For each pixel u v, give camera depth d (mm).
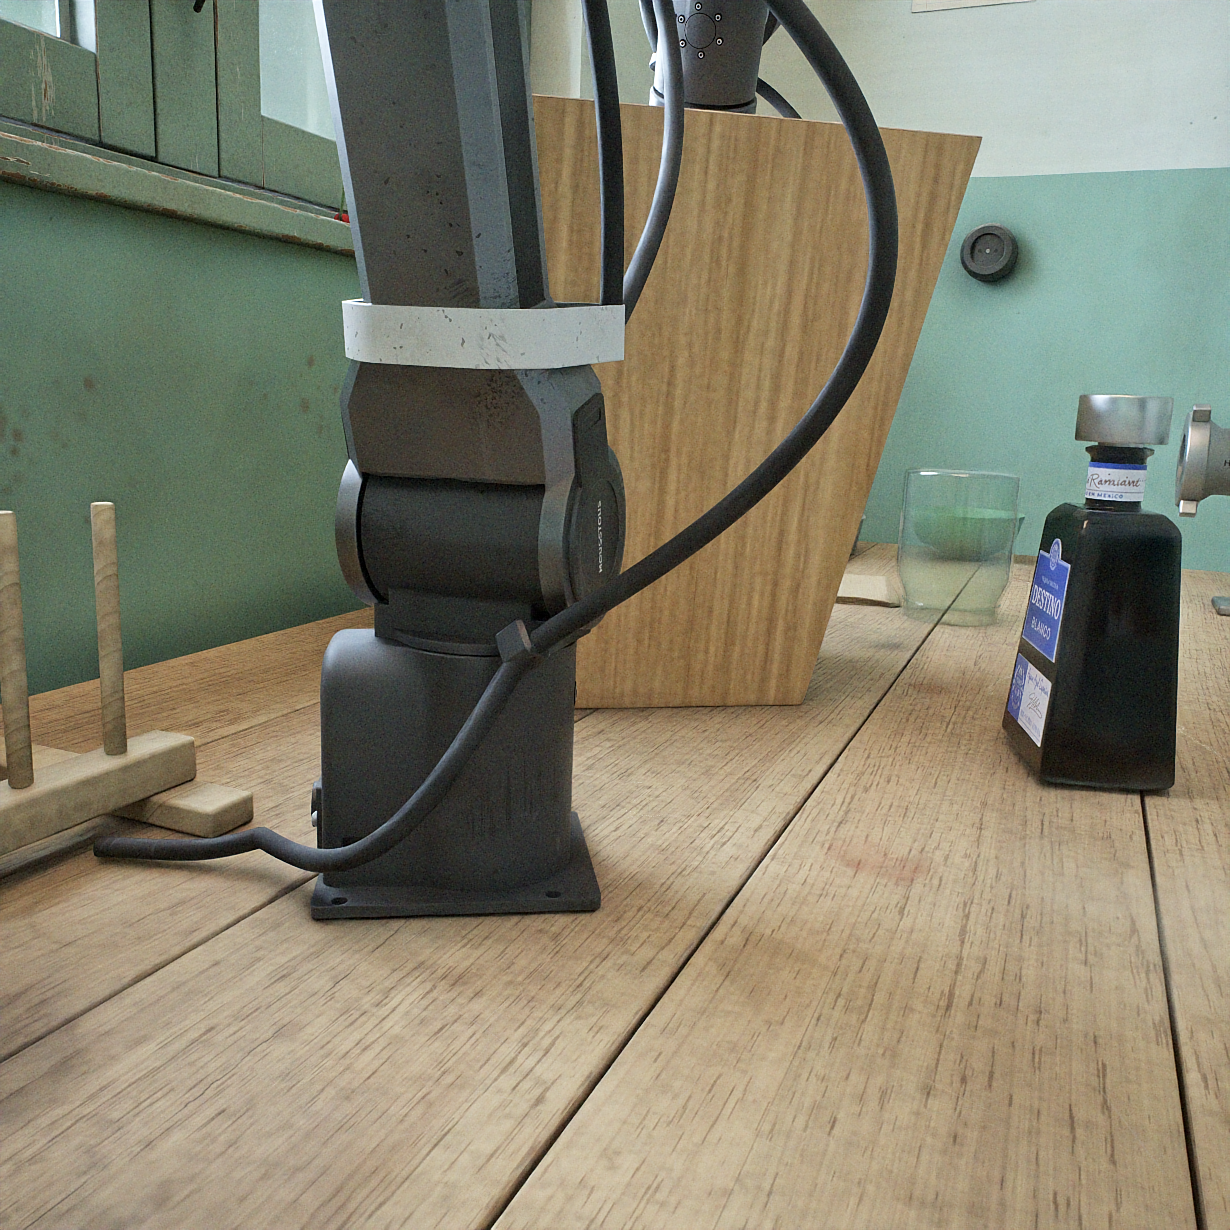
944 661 745
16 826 360
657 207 378
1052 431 1380
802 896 379
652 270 519
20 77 635
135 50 705
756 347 542
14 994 300
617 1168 241
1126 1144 256
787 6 277
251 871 382
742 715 597
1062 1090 276
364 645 358
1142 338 1323
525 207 315
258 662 671
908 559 1251
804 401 556
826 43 277
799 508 577
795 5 276
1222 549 1326
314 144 872
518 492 336
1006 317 1380
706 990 316
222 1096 261
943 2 1349
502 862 360
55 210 598
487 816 356
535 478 330
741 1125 257
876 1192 237
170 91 734
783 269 530
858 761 527
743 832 434
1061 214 1337
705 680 604
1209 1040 301
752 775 501
